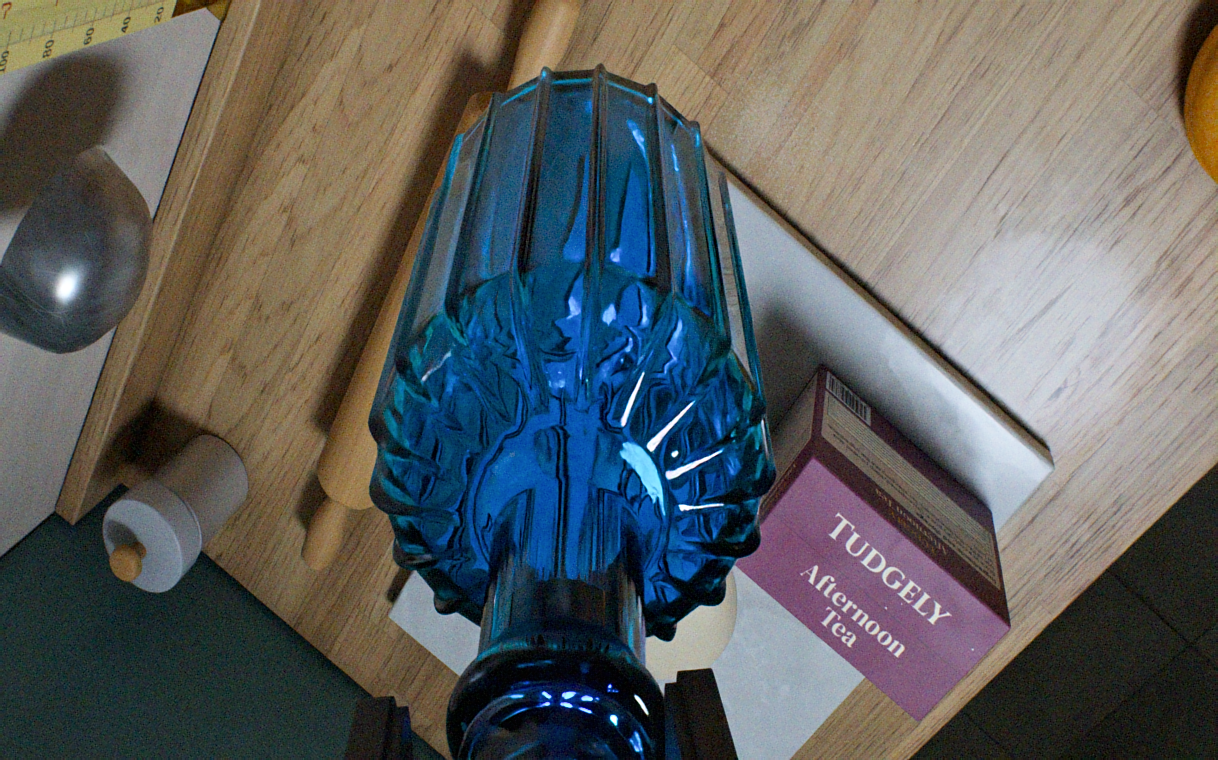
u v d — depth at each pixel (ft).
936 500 1.938
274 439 2.565
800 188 1.999
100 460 2.504
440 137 2.155
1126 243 1.881
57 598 2.459
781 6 1.887
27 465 2.299
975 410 2.008
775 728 2.413
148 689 2.450
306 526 2.641
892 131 1.916
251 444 2.590
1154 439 1.997
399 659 2.725
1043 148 1.859
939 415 2.031
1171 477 2.016
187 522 2.386
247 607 2.761
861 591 1.822
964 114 1.873
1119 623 5.379
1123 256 1.890
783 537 1.823
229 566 2.763
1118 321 1.934
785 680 2.357
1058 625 5.474
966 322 2.010
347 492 2.351
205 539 2.473
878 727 2.408
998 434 2.014
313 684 2.732
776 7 1.890
